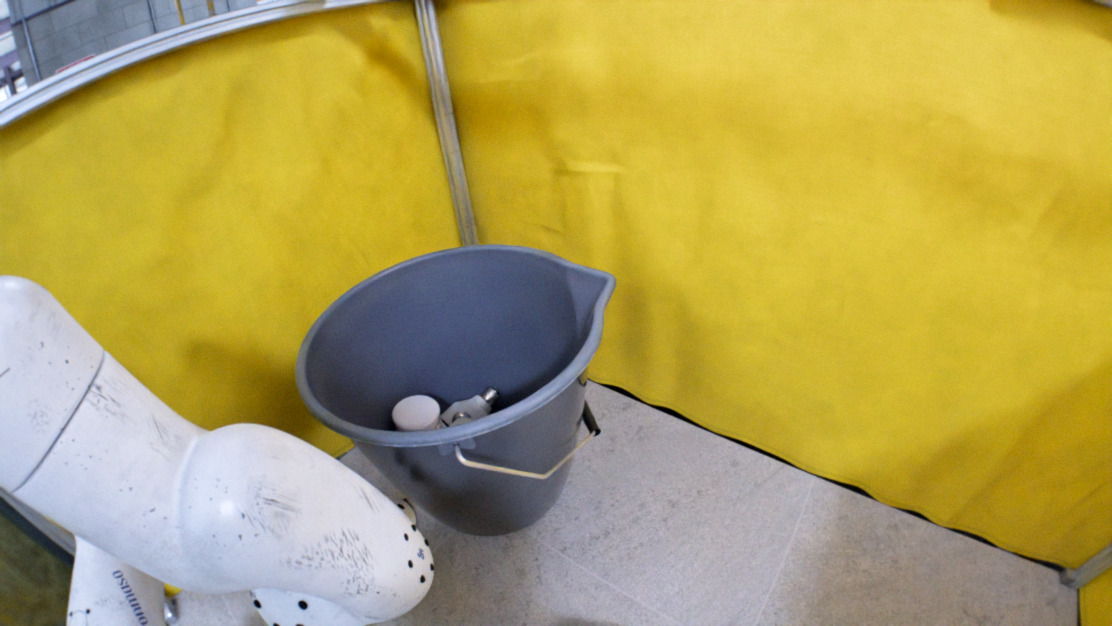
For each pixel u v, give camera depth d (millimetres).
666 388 625
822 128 314
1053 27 136
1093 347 207
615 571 454
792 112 322
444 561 481
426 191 612
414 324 556
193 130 333
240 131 377
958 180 252
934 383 350
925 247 298
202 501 136
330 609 202
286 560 150
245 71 354
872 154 294
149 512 125
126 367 342
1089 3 103
